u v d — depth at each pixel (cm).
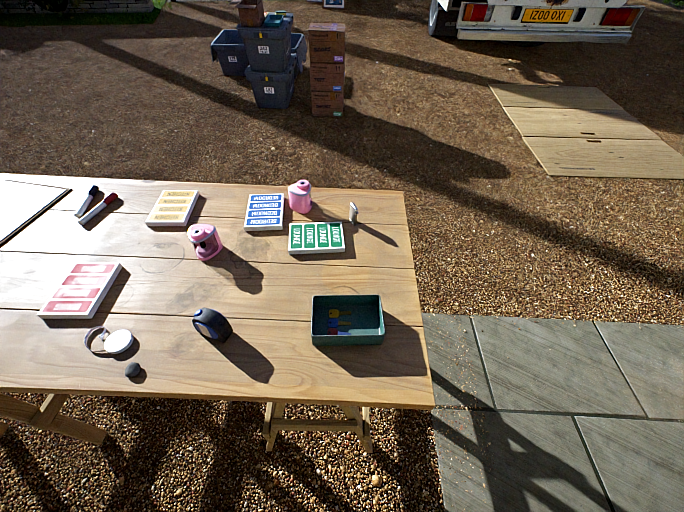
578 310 163.4
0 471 113.7
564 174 244.6
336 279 77.3
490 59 427.8
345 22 544.6
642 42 490.3
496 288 171.5
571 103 332.6
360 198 98.9
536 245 194.8
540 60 428.1
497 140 280.7
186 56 408.4
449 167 251.0
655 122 309.1
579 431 125.6
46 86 333.6
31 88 330.8
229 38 385.3
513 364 142.8
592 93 351.2
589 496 111.9
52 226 87.4
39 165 238.8
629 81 380.7
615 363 144.4
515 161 257.7
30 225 87.5
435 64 412.1
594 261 186.3
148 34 468.0
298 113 308.4
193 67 383.7
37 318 68.5
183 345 65.1
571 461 118.6
